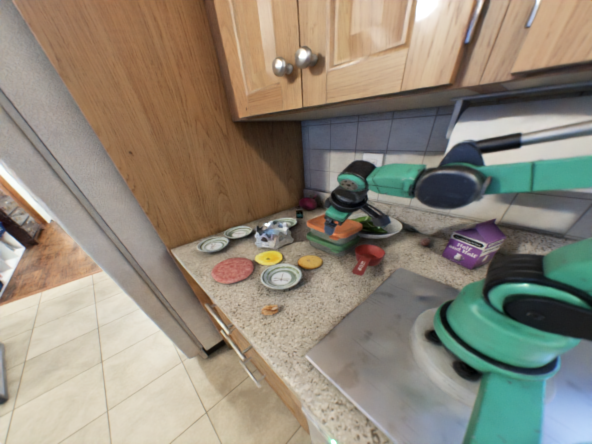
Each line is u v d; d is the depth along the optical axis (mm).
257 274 516
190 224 669
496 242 454
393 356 306
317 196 923
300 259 553
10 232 2237
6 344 1199
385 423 237
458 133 339
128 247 608
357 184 250
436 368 257
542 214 461
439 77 248
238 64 468
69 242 2413
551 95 378
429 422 236
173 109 518
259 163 751
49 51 366
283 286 459
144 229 617
